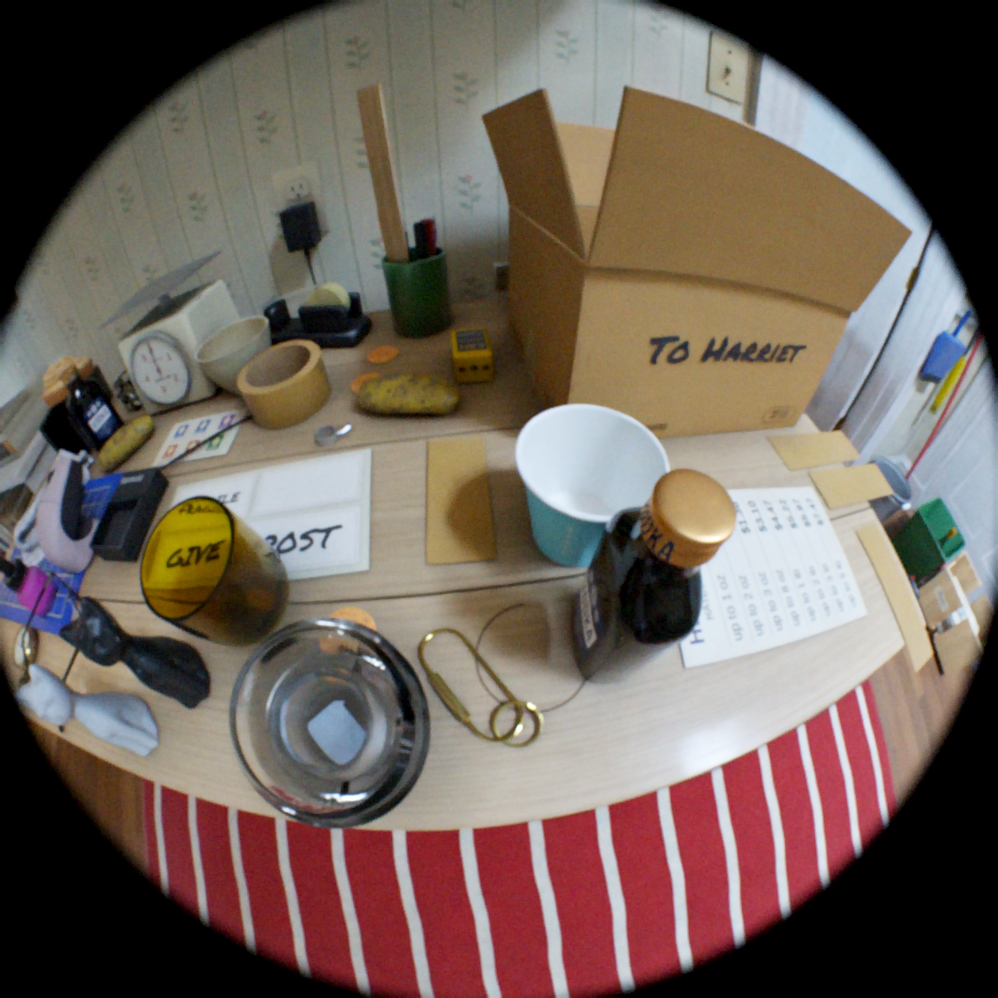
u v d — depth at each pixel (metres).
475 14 0.192
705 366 0.266
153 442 0.356
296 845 0.574
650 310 0.223
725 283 0.207
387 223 0.339
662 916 0.432
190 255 0.382
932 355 0.587
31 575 0.182
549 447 0.249
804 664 0.190
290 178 0.343
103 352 0.437
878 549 0.237
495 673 0.209
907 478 1.026
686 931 0.382
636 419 0.304
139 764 0.142
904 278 0.561
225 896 0.410
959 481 0.795
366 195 0.394
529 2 0.177
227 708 0.185
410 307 0.415
